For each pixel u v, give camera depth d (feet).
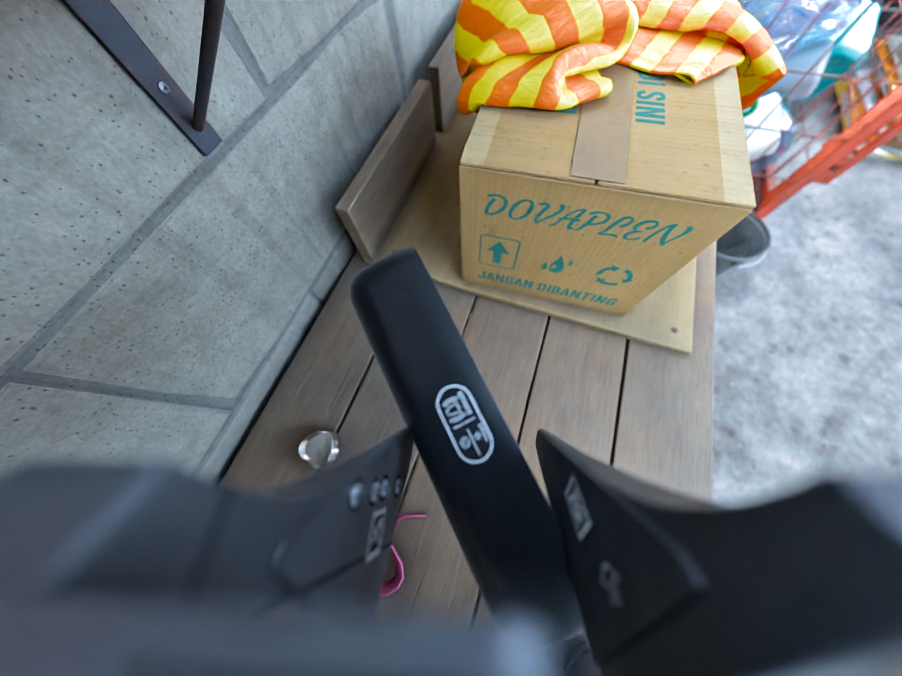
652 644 0.187
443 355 0.374
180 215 0.874
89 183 0.685
